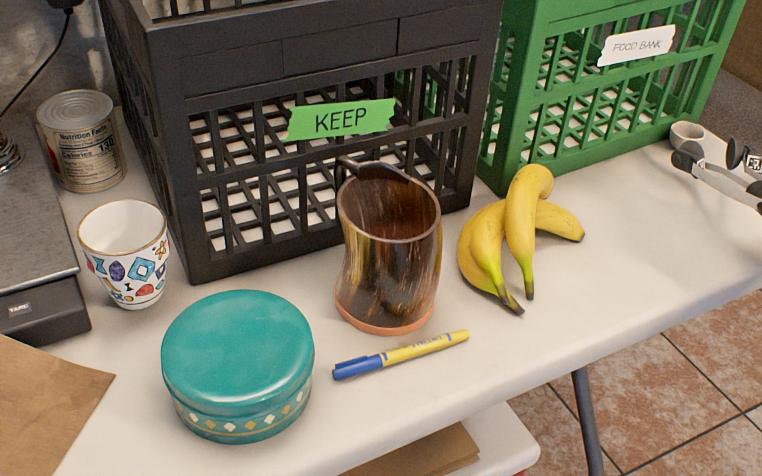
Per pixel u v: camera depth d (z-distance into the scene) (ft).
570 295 2.487
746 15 8.206
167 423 2.063
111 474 1.943
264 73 2.050
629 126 3.032
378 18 2.093
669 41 2.785
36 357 2.164
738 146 2.881
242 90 2.050
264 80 2.064
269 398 1.909
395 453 3.340
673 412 5.081
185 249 2.332
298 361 1.991
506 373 2.237
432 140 2.891
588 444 3.812
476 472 3.339
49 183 2.589
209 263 2.409
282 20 1.967
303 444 2.030
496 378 2.223
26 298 2.225
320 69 2.130
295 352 2.013
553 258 2.618
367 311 2.265
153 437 2.029
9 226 2.418
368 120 2.323
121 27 2.287
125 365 2.205
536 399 5.119
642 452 4.839
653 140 3.148
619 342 2.423
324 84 2.157
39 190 2.559
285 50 2.040
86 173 2.724
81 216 2.690
